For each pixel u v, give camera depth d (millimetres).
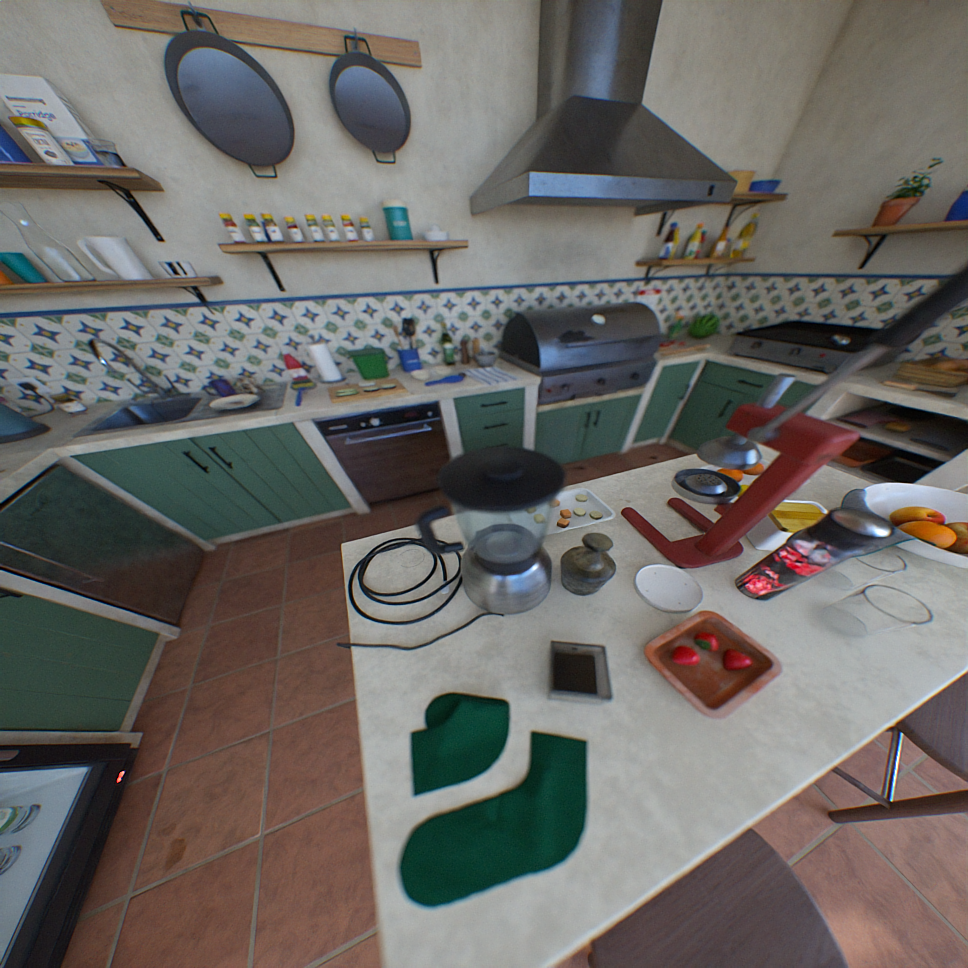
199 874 838
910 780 948
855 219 1685
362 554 690
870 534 388
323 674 1242
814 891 788
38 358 1373
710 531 602
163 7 922
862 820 812
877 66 1458
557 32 1139
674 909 437
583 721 429
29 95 903
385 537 731
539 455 391
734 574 619
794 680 462
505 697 455
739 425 477
